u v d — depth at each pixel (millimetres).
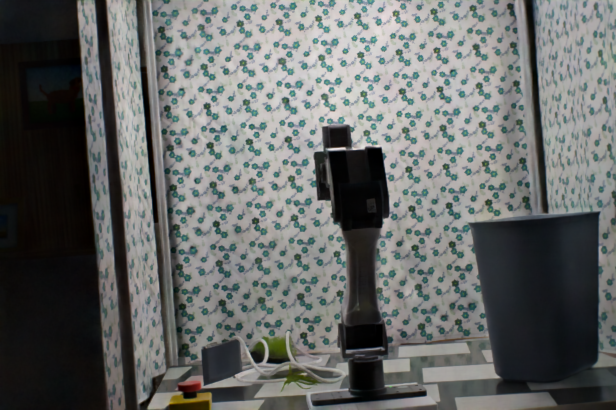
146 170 2296
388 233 2487
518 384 1838
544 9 2374
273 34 2474
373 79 2488
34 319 2944
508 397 1729
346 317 1708
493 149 2490
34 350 2942
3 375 2937
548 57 2371
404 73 2482
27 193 2914
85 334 2950
